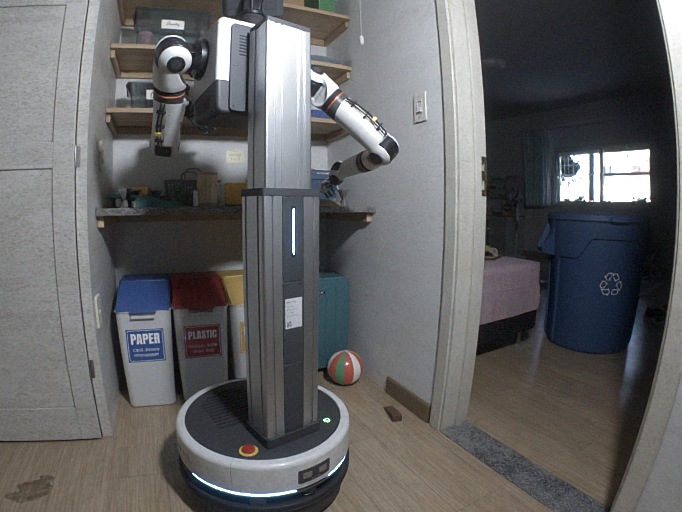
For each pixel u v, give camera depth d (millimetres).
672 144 3716
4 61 980
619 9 2255
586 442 1058
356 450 1210
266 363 848
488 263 1933
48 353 1109
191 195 1905
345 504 937
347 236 2010
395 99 1540
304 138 890
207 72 904
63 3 1025
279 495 804
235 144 2010
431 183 1358
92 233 1238
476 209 1239
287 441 891
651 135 4004
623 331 1755
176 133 1089
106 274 1521
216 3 1651
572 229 1896
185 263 1960
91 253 1207
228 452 842
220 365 1573
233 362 1620
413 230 1474
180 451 908
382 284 1698
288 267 865
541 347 2025
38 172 1065
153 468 1066
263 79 824
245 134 2006
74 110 1086
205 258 1998
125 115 1546
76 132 1143
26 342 1078
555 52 3382
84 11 1057
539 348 2013
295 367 896
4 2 943
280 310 861
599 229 1754
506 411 1374
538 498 843
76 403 1144
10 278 1050
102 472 1006
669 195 3829
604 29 2650
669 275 3778
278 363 866
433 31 1267
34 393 1092
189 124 1818
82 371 1150
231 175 2016
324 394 1162
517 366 1802
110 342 1477
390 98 1574
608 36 2759
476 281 1265
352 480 1046
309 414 935
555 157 5699
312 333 926
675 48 512
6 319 1049
